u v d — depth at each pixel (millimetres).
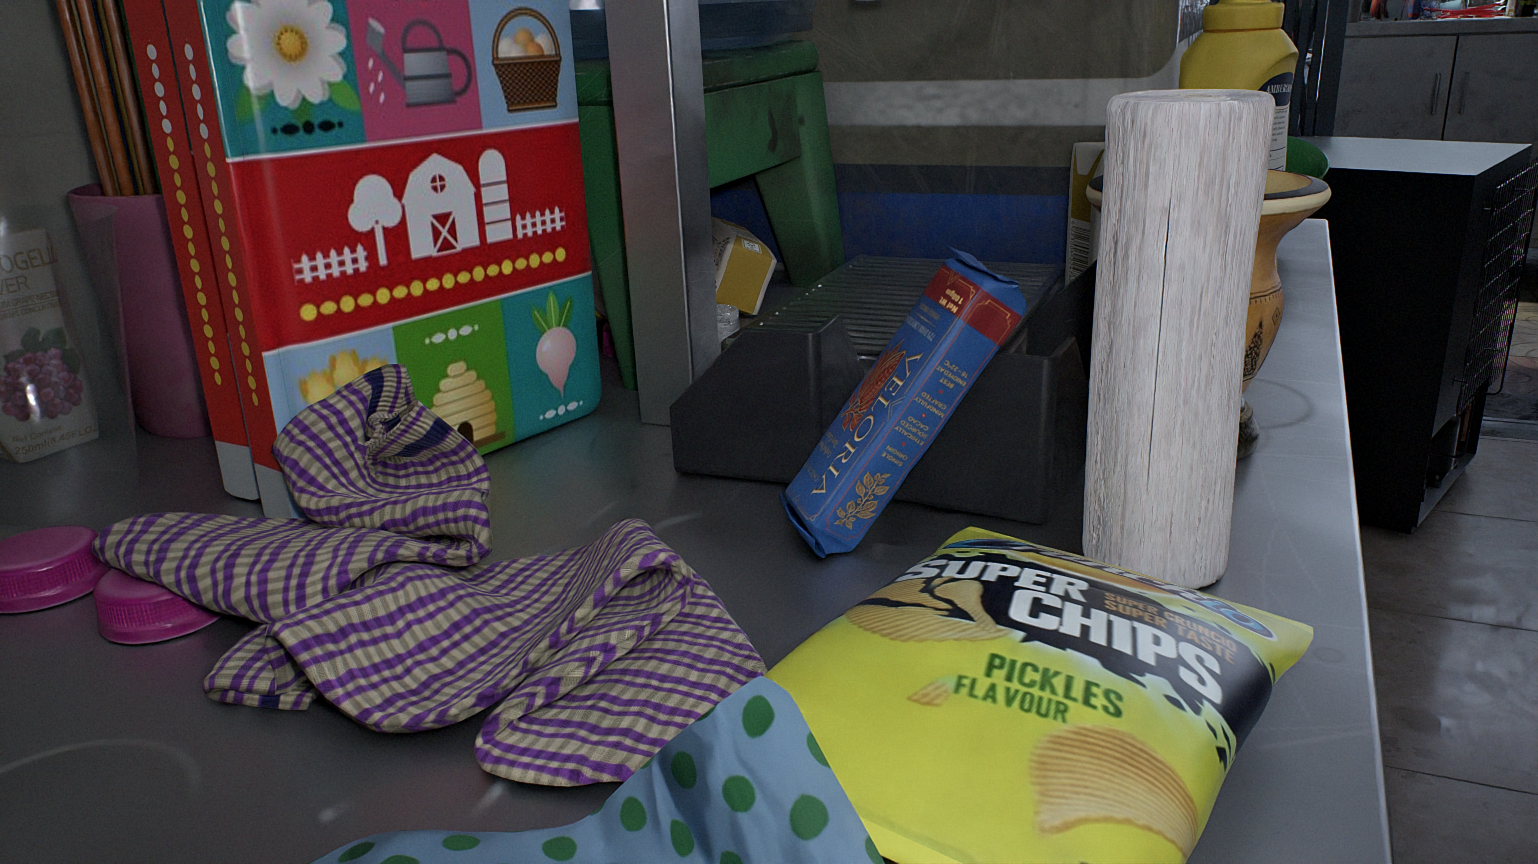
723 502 454
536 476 488
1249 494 440
